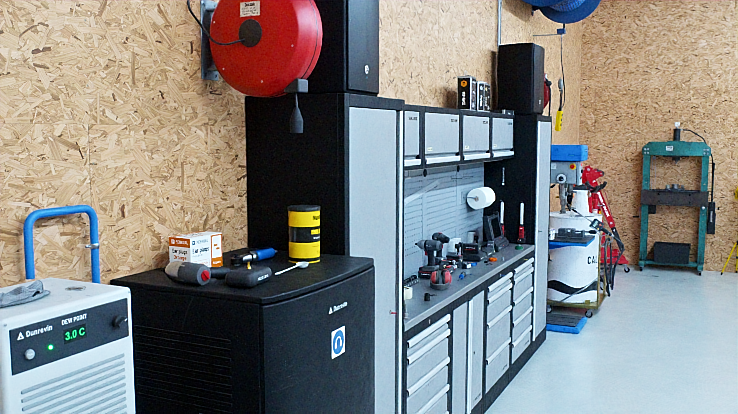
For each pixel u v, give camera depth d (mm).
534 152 5774
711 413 4714
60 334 1690
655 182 9904
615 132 10074
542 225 6104
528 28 7293
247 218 3019
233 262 2533
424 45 4737
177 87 2589
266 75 2542
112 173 2325
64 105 2138
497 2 6241
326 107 2800
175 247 2447
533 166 5788
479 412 4637
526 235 5861
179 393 2230
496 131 5353
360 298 2555
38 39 2042
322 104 2806
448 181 5263
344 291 2429
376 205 3068
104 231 2305
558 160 6740
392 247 3242
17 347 1583
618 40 9941
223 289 2174
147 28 2437
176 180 2607
